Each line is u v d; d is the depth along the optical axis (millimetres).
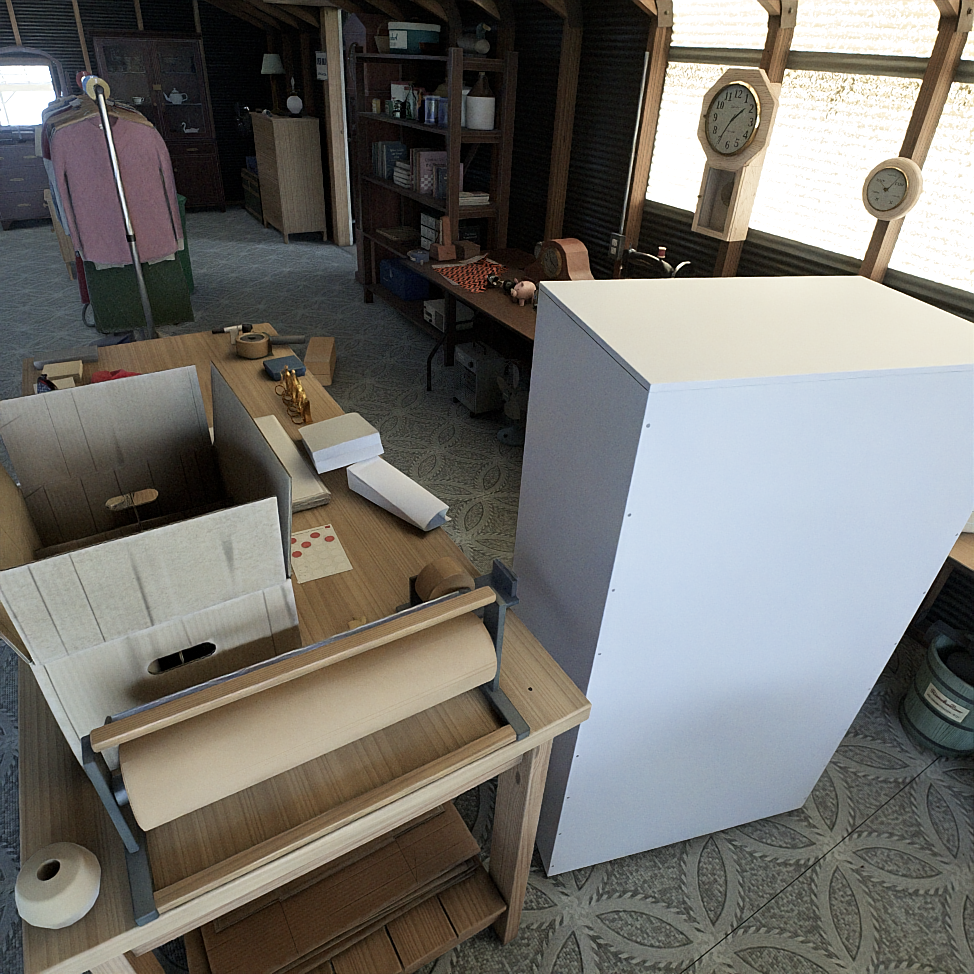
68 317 4580
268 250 6310
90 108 2853
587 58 3110
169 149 7078
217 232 6842
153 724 679
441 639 866
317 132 6171
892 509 1123
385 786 842
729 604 1148
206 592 793
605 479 1013
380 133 4737
